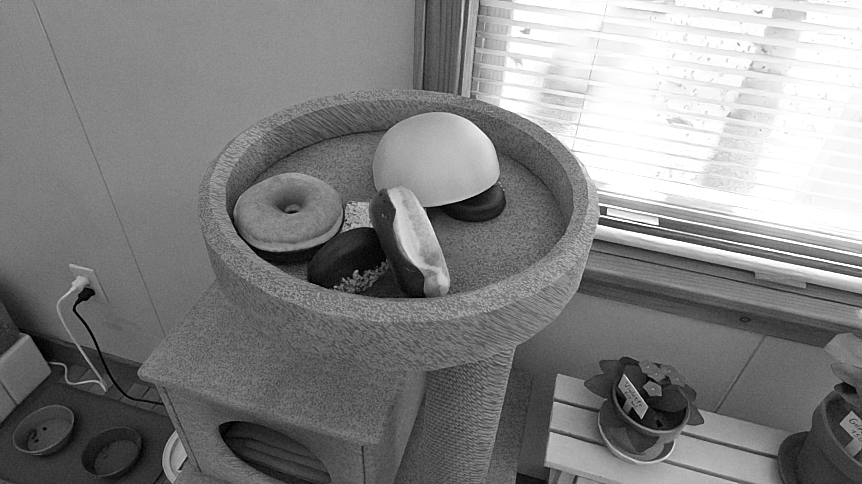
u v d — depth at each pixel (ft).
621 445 2.631
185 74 2.910
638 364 2.726
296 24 2.561
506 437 3.045
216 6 2.618
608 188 2.925
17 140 3.606
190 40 2.773
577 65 2.450
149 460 4.626
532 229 1.700
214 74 2.859
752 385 3.135
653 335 3.112
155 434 4.806
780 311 2.609
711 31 2.205
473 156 1.613
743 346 2.983
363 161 1.951
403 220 1.244
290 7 2.518
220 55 2.778
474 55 2.629
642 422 2.486
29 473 4.497
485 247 1.625
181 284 4.080
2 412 4.778
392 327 1.228
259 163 1.822
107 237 3.980
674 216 2.896
